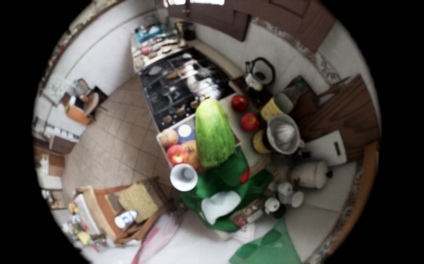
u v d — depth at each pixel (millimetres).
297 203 231
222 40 488
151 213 691
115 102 1557
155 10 718
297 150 286
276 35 218
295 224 168
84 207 310
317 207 148
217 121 309
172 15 598
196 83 537
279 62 302
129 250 272
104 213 412
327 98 184
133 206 700
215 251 242
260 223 297
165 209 1072
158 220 686
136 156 1270
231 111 458
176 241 401
